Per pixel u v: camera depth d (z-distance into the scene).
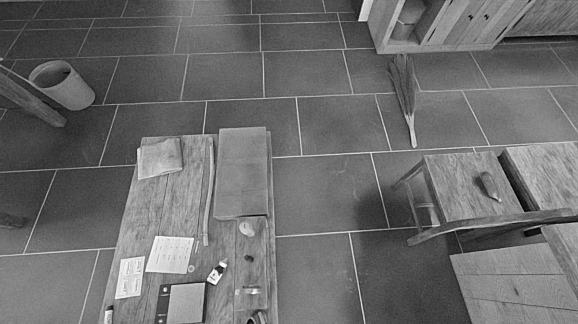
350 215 1.585
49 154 1.739
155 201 0.779
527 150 1.274
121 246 0.716
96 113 1.907
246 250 0.606
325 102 2.002
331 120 1.922
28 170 1.682
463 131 1.900
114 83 2.048
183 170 0.829
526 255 1.007
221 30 2.380
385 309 1.352
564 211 0.666
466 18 2.003
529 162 1.242
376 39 2.273
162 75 2.100
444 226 1.154
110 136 1.816
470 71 2.196
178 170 0.827
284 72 2.144
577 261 0.608
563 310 0.883
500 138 1.878
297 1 2.617
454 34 2.135
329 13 2.534
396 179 1.706
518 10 1.971
